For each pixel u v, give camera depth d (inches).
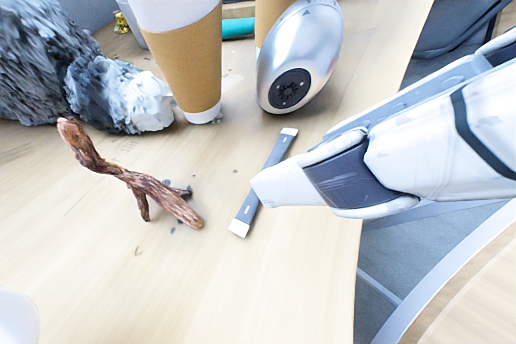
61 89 7.05
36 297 4.39
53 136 8.14
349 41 7.47
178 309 3.62
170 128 7.10
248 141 5.83
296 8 4.51
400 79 5.85
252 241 4.02
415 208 14.51
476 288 6.75
